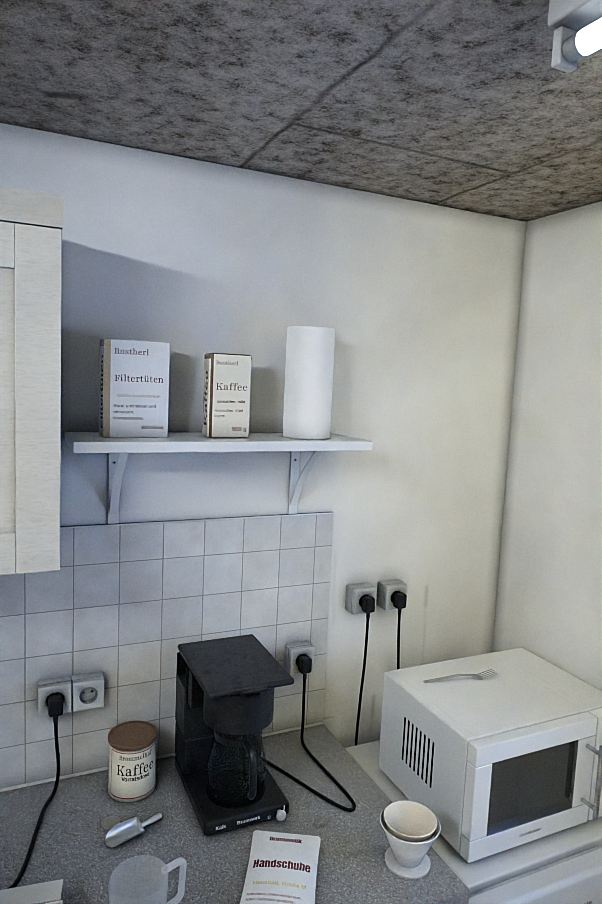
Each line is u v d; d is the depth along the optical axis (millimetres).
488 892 1271
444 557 1868
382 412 1722
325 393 1457
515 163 1375
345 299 1636
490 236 1803
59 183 1328
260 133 1269
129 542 1467
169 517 1509
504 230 1821
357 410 1689
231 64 992
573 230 1696
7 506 1059
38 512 1073
